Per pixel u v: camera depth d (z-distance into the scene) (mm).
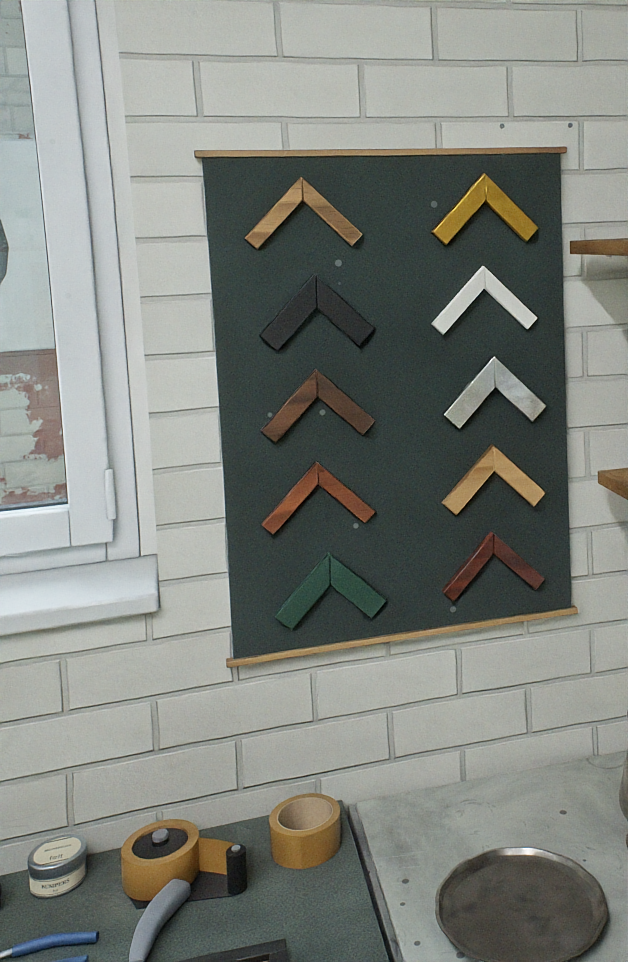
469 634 1651
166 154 1444
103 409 1595
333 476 1529
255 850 1498
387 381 1549
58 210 1545
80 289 1565
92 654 1489
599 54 1608
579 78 1603
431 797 1608
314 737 1596
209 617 1530
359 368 1535
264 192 1469
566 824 1527
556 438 1638
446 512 1599
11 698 1465
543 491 1625
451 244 1555
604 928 1312
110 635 1493
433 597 1607
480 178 1542
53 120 1531
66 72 1529
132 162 1432
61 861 1429
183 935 1335
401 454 1568
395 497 1572
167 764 1536
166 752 1534
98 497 1605
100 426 1595
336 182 1496
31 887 1434
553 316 1614
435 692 1645
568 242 1627
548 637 1691
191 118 1448
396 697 1627
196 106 1448
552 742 1713
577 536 1687
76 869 1439
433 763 1656
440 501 1594
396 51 1519
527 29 1571
